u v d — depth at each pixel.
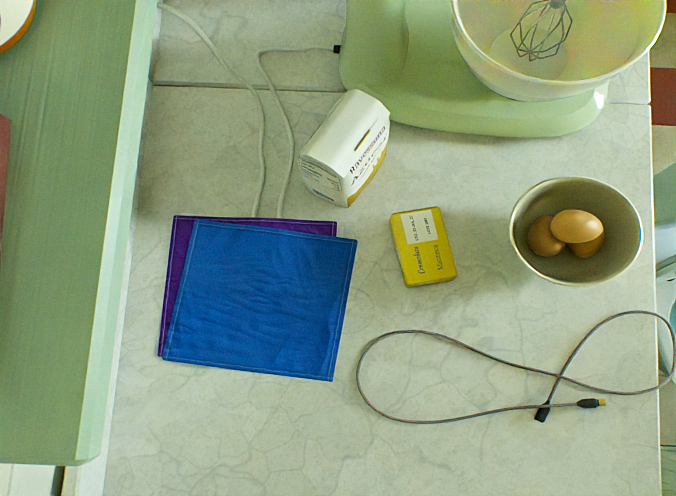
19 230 0.308
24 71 0.322
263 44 0.824
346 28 0.711
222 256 0.770
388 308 0.763
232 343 0.751
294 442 0.734
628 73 0.819
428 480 0.727
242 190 0.788
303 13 0.832
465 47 0.663
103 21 0.328
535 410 0.742
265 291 0.757
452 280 0.769
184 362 0.747
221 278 0.765
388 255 0.775
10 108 0.319
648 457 0.733
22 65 0.323
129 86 0.323
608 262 0.739
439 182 0.792
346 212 0.784
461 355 0.753
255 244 0.766
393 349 0.754
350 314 0.761
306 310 0.758
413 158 0.797
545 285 0.769
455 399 0.744
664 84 1.783
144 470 0.728
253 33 0.827
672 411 1.622
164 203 0.785
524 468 0.730
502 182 0.792
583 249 0.732
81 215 0.309
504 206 0.786
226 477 0.727
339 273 0.767
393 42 0.712
